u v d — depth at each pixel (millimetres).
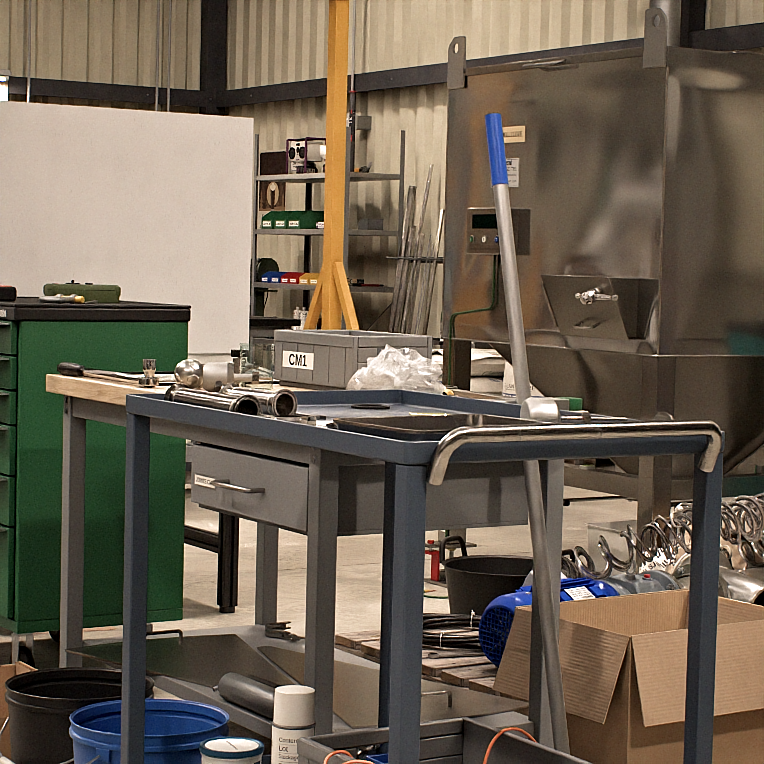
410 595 2461
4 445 4696
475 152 6360
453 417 2782
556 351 6199
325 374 4050
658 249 5596
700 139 5632
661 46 5559
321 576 3452
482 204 6330
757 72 5736
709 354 5709
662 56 5556
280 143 14112
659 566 5350
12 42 13991
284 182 14068
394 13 12810
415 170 12690
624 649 3832
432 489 3619
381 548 7312
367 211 13118
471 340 6382
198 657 4248
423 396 3366
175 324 4853
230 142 5785
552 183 6014
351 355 3971
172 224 5703
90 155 5546
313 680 3463
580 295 5674
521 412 2849
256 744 3145
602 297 5587
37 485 4686
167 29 14630
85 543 4763
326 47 13548
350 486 3523
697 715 2734
